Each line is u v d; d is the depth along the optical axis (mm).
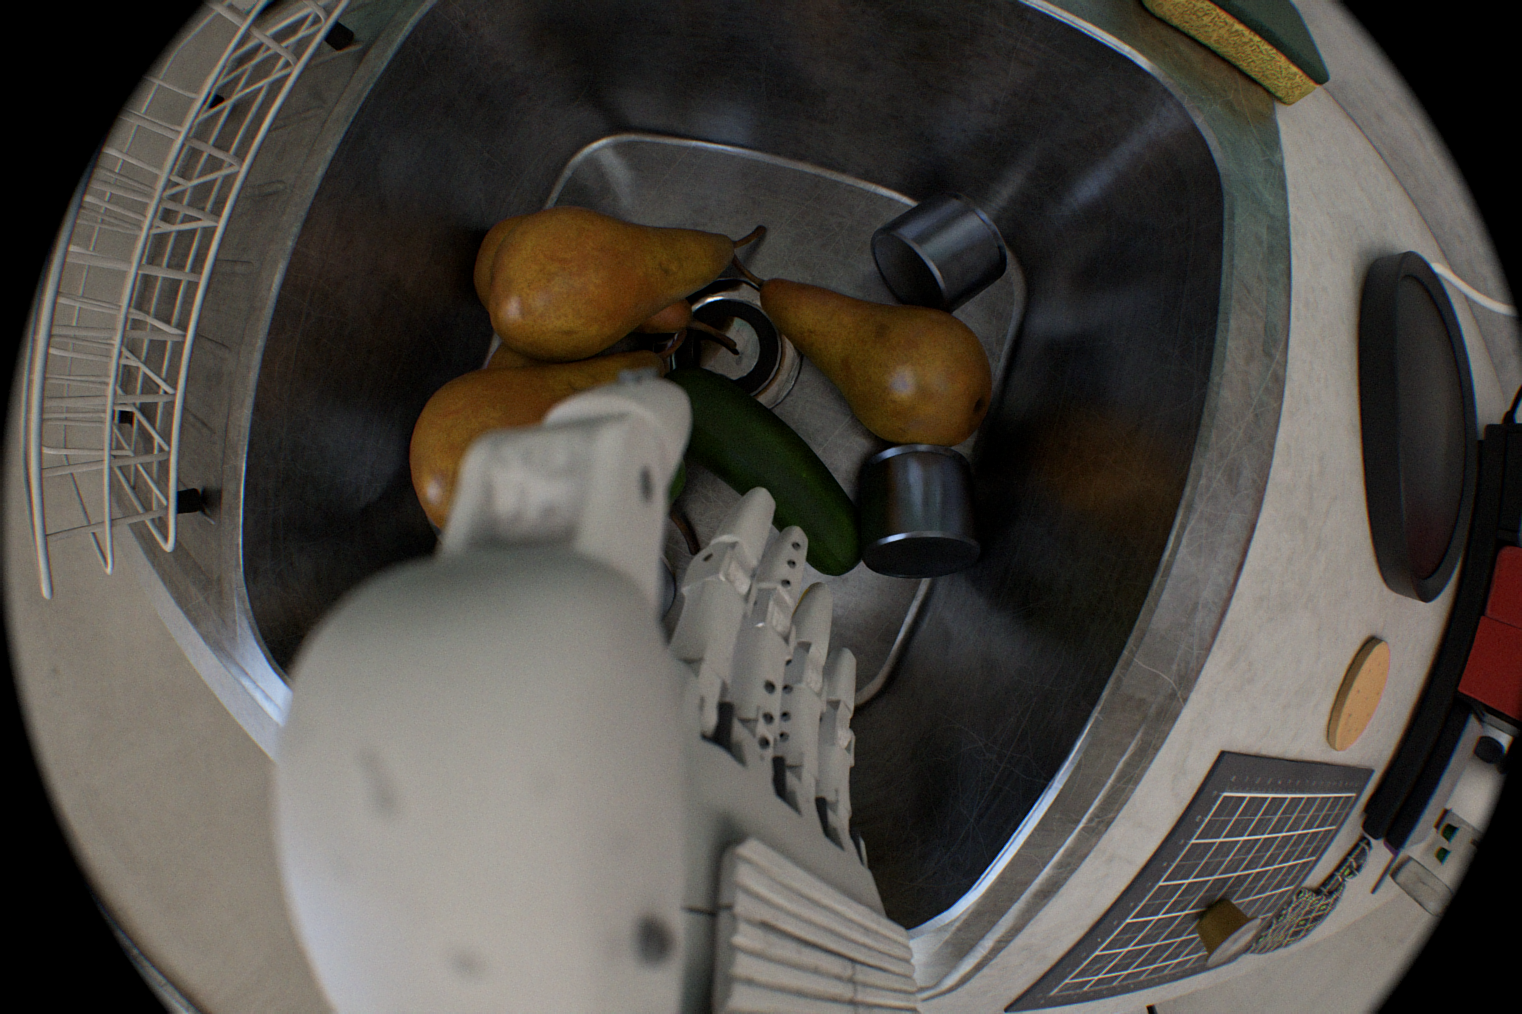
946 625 251
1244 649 117
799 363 277
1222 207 97
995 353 270
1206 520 110
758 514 139
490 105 175
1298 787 121
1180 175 113
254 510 143
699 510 294
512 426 162
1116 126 125
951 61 136
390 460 234
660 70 189
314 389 162
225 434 128
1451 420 74
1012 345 266
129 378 140
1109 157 142
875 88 171
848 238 265
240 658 145
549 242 161
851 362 229
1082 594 150
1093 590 145
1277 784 121
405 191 161
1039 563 184
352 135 112
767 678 111
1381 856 132
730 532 128
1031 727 151
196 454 138
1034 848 129
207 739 309
